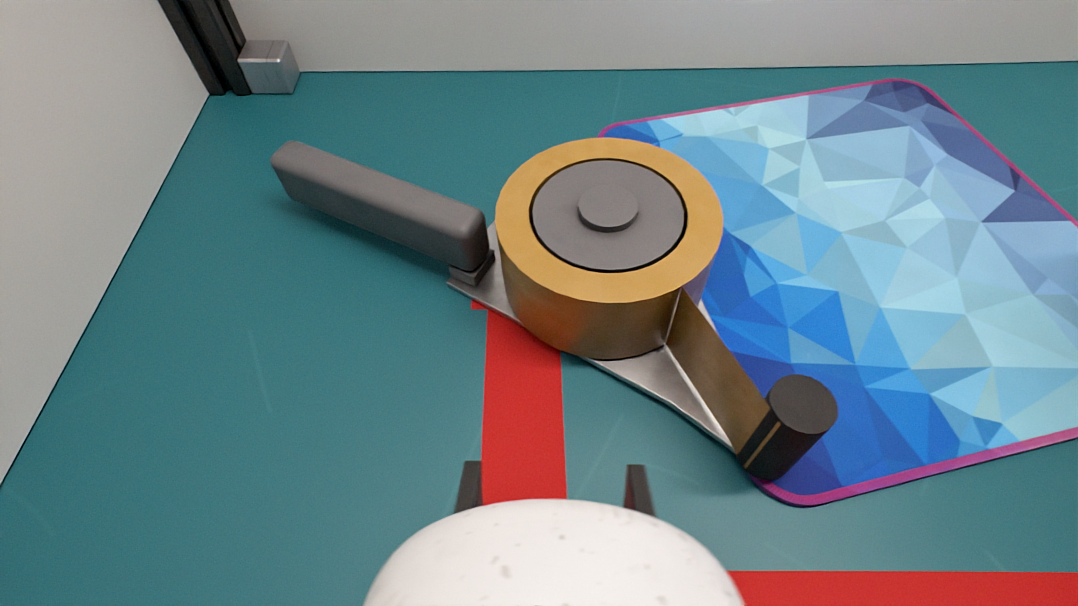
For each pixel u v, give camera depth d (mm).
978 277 315
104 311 304
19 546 236
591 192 271
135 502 246
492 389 278
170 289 312
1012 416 267
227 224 341
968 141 382
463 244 282
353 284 315
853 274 316
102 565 232
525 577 90
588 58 428
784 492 245
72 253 289
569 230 263
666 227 262
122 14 329
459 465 256
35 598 225
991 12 409
